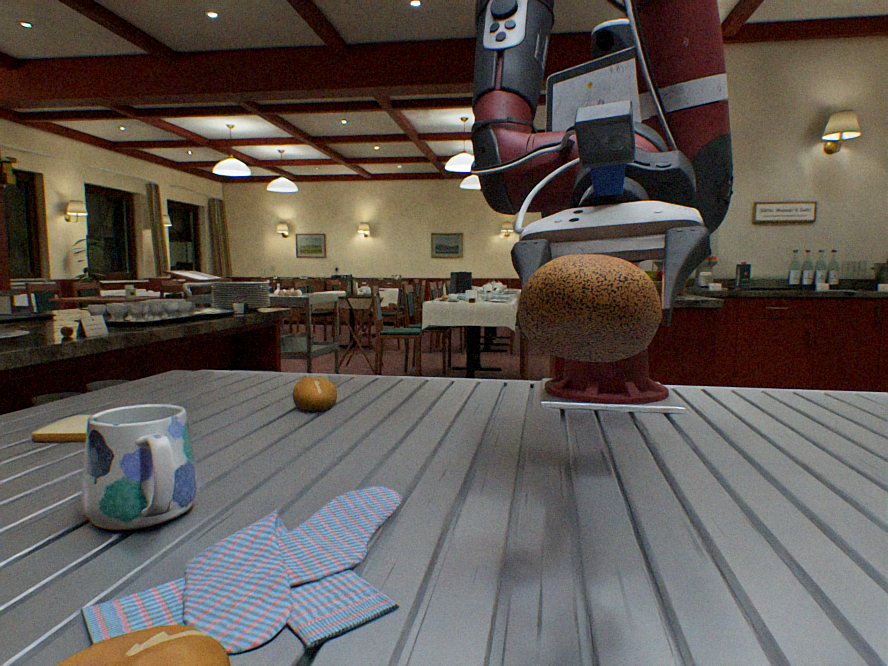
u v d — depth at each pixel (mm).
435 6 4251
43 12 4398
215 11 4353
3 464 688
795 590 415
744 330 4234
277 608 378
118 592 422
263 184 11865
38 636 361
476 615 382
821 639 360
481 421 878
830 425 863
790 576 434
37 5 4283
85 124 7739
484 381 1199
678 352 2913
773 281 4725
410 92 5107
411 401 1012
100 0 4194
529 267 435
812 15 4402
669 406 935
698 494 592
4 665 336
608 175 482
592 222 464
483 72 685
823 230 4673
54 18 4500
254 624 363
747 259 4772
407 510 550
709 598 404
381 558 458
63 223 7943
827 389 4200
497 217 11297
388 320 11311
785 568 446
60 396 1686
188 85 5182
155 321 1910
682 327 2898
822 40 4535
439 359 7040
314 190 11734
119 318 1914
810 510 555
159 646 276
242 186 11930
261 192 11888
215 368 2658
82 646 351
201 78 5160
